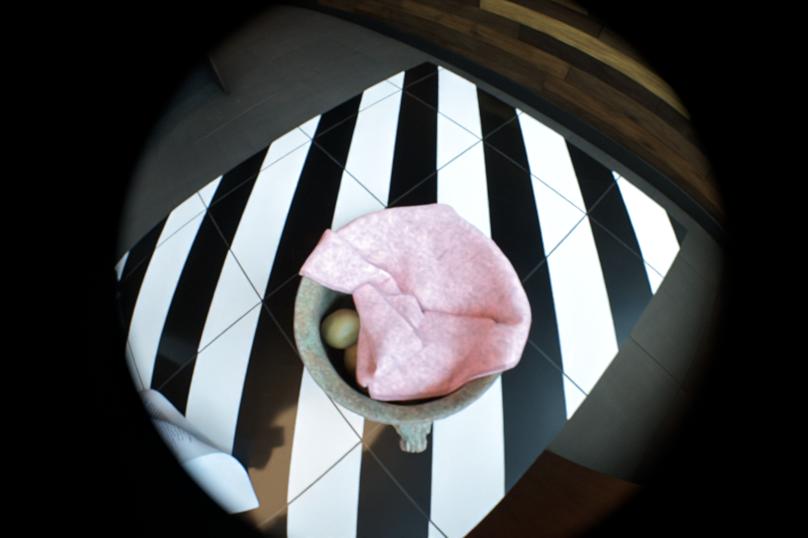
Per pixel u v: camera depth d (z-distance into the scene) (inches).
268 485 12.33
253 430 13.47
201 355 15.10
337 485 12.46
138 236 53.01
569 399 14.03
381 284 12.72
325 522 11.68
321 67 77.72
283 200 19.81
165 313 16.19
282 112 68.45
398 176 20.58
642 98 46.70
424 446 9.61
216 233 18.73
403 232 12.21
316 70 77.05
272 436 13.38
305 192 20.08
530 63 59.85
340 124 23.27
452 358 10.95
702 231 51.85
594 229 18.48
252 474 12.52
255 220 19.11
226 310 16.30
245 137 64.75
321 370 9.42
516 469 12.70
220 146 63.80
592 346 15.17
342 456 13.05
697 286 46.49
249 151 62.38
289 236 18.48
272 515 11.67
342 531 11.52
